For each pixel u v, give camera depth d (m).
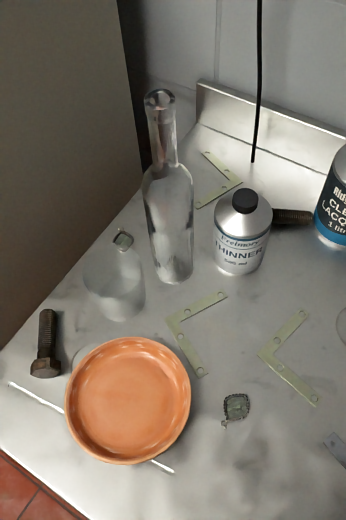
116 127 0.810
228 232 0.591
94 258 0.700
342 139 0.699
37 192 0.700
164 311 0.648
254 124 0.776
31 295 0.815
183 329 0.632
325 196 0.652
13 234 0.695
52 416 0.575
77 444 0.556
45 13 0.559
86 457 0.547
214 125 0.833
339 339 0.616
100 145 0.792
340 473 0.528
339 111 0.688
